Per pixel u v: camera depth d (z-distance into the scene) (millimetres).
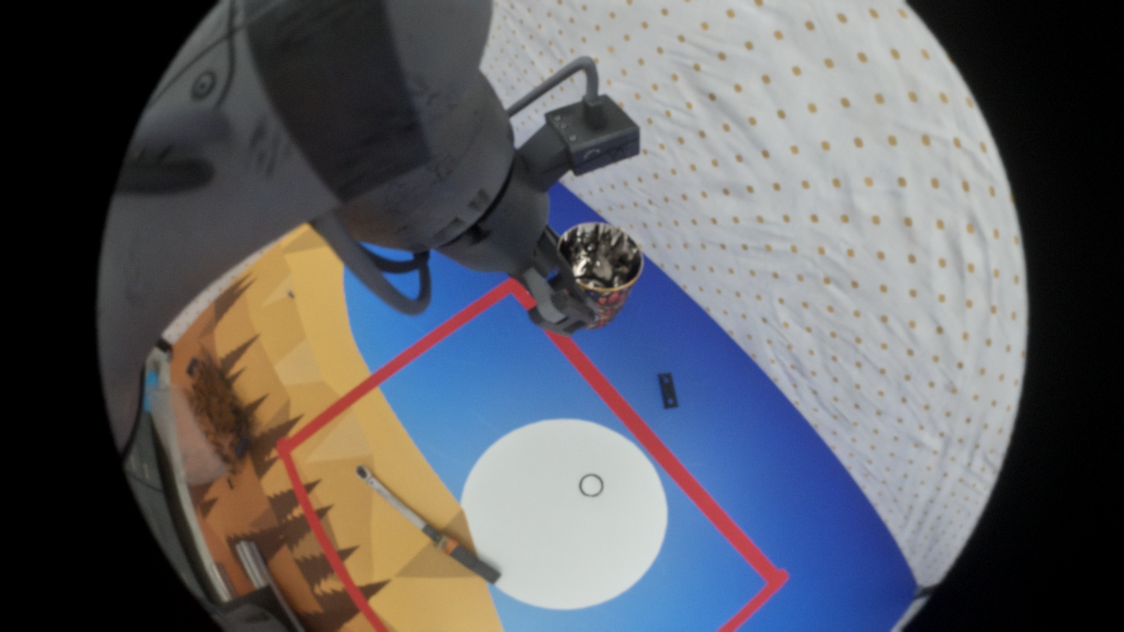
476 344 652
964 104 92
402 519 498
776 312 513
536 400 601
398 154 69
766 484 512
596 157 188
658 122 492
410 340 657
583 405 596
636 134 182
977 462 188
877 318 343
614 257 371
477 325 670
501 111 147
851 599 355
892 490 396
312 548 451
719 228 525
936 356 266
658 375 613
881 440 401
